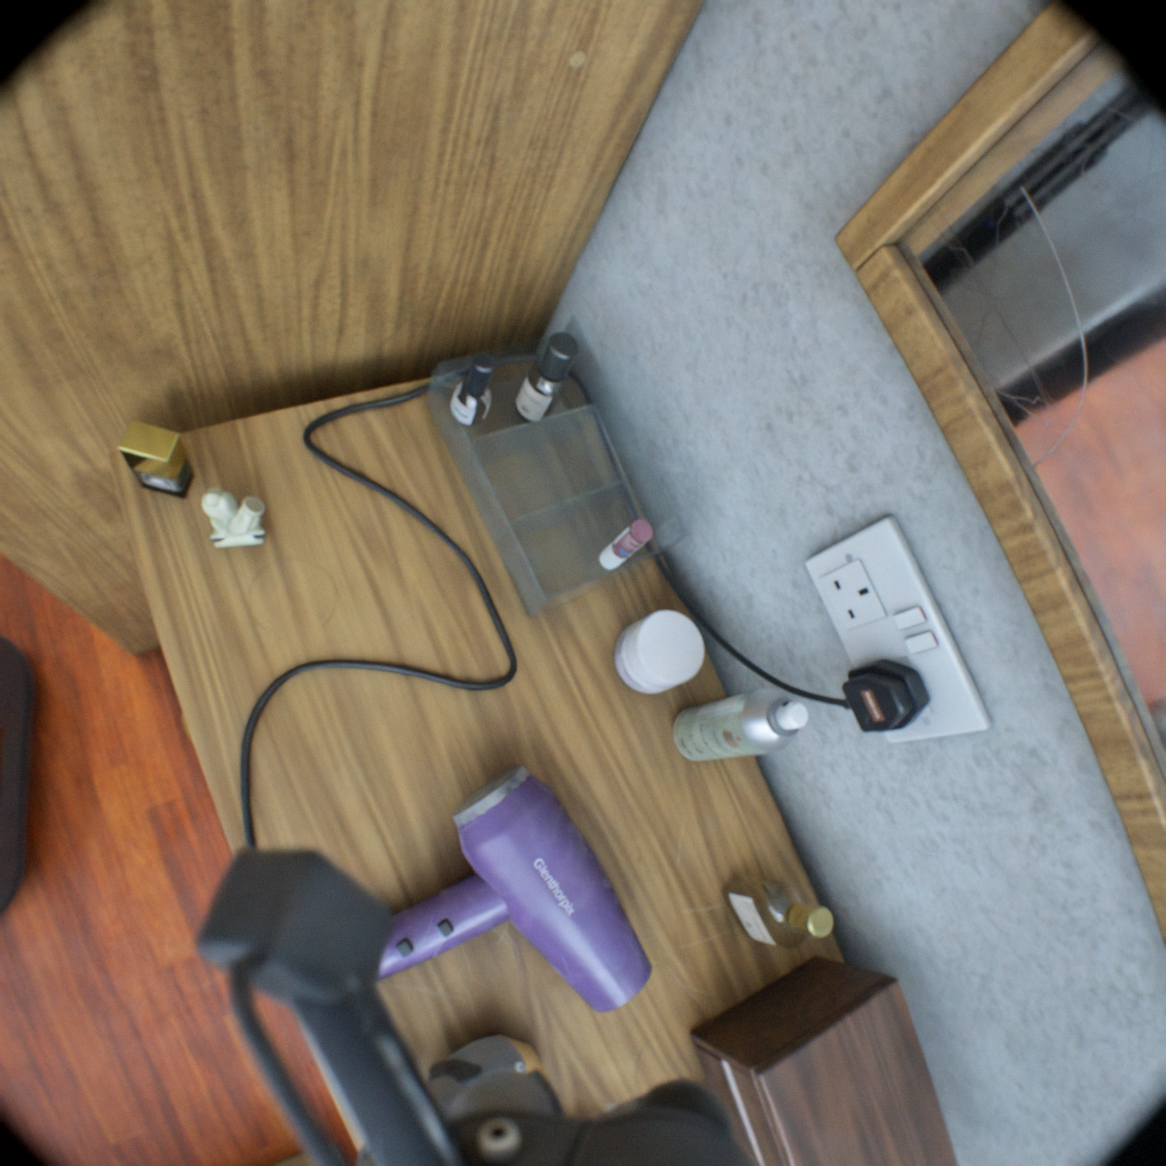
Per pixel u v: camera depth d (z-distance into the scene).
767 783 0.638
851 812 0.544
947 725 0.421
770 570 0.539
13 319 0.401
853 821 0.545
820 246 0.398
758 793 0.604
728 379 0.510
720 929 0.557
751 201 0.432
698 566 0.624
